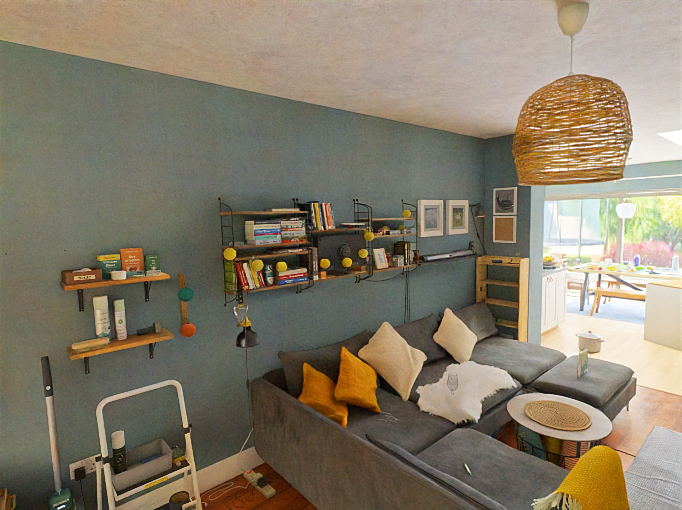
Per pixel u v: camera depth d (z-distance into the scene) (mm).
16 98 1836
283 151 2790
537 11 1658
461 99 2920
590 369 3305
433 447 2283
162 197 2281
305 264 2891
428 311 4016
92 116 2035
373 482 1770
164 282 2317
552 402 2664
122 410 2211
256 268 2475
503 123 3752
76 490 2089
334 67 2225
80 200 2023
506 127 3934
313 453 2126
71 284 1883
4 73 1804
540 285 4470
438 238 4052
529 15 1691
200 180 2419
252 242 2554
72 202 2001
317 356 2747
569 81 1662
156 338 2136
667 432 3056
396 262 3458
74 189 2003
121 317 2109
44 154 1916
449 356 3757
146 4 1527
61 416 2026
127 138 2146
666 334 4942
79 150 2007
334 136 3082
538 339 4523
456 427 2734
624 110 1522
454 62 2197
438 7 1606
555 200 8781
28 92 1863
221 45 1905
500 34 1865
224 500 2452
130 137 2155
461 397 2809
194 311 2444
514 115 3449
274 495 2485
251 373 2730
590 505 1439
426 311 3994
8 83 1815
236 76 2327
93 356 2103
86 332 2075
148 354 2283
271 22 1693
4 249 1841
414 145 3716
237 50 1967
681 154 6300
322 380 2537
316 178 2993
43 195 1923
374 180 3398
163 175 2277
